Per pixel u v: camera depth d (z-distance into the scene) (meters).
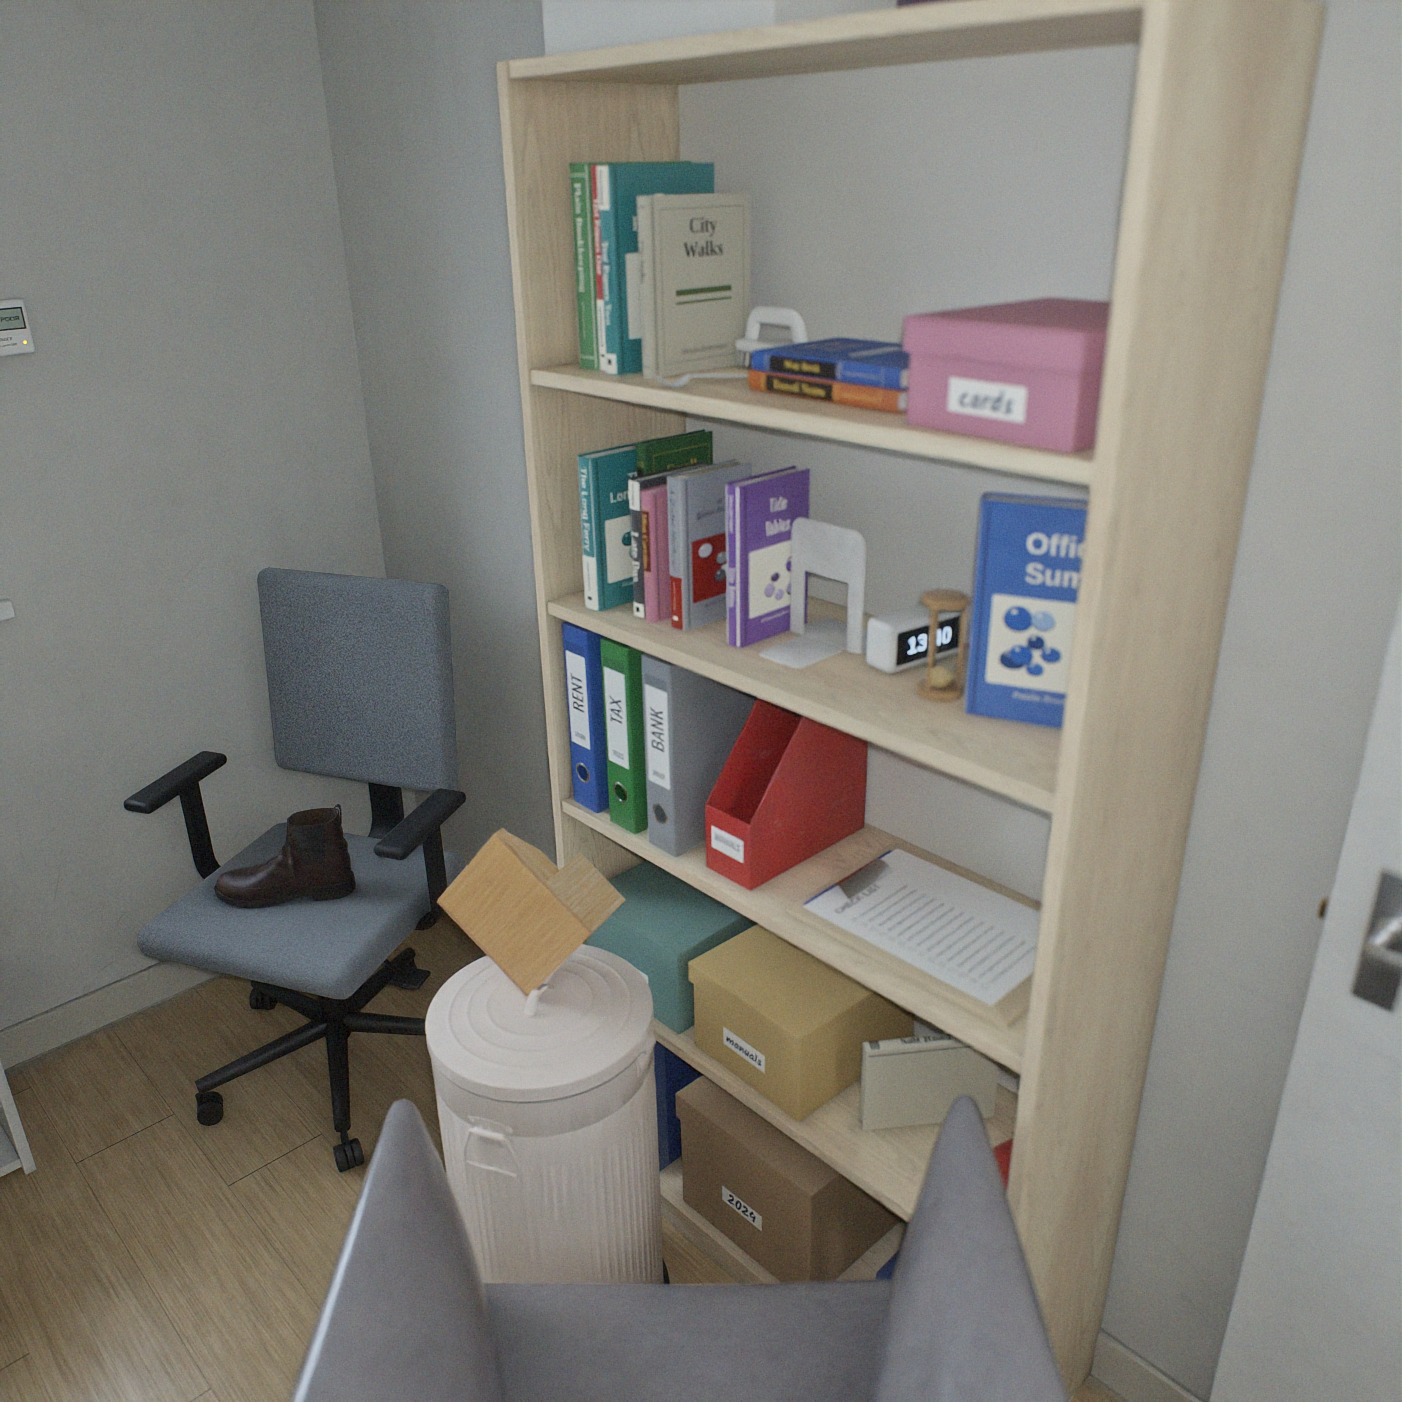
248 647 2.607
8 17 1.984
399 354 2.457
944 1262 1.190
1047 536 1.265
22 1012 2.489
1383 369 1.134
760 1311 1.389
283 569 2.364
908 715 1.381
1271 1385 1.413
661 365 1.544
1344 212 1.119
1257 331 1.166
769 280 1.655
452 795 2.217
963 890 1.629
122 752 2.480
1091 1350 1.780
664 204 1.474
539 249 1.594
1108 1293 1.754
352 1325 1.106
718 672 1.530
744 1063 1.780
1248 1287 1.399
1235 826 1.387
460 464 2.406
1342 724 1.261
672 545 1.606
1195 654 1.287
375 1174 1.272
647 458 1.649
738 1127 1.873
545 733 2.468
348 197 2.425
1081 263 1.316
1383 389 1.139
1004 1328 1.093
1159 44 0.912
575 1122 1.620
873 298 1.535
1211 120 0.990
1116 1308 1.751
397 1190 1.259
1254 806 1.362
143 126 2.173
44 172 2.086
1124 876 1.328
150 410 2.324
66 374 2.203
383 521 2.722
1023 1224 1.425
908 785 1.741
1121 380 1.014
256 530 2.543
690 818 1.746
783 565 1.596
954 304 1.449
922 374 1.202
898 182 1.457
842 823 1.770
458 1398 1.107
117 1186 2.193
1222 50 0.970
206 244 2.307
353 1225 1.211
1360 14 1.062
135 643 2.434
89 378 2.232
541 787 2.545
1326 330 1.161
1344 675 1.245
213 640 2.547
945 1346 1.112
